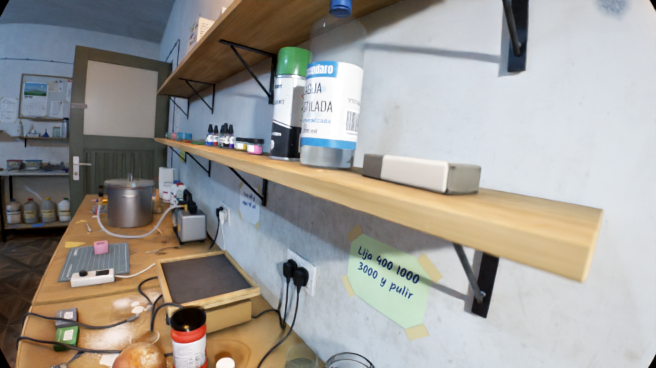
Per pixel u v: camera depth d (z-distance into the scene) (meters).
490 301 0.307
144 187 1.250
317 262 0.587
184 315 0.482
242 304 0.647
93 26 2.915
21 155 2.721
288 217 0.686
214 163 1.208
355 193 0.225
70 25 2.795
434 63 0.371
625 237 0.211
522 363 0.276
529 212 0.174
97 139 2.106
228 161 0.478
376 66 0.456
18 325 1.348
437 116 0.369
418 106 0.393
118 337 0.543
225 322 0.624
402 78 0.415
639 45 0.193
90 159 2.099
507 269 0.297
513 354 0.285
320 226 0.580
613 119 0.219
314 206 0.597
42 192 2.925
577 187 0.245
